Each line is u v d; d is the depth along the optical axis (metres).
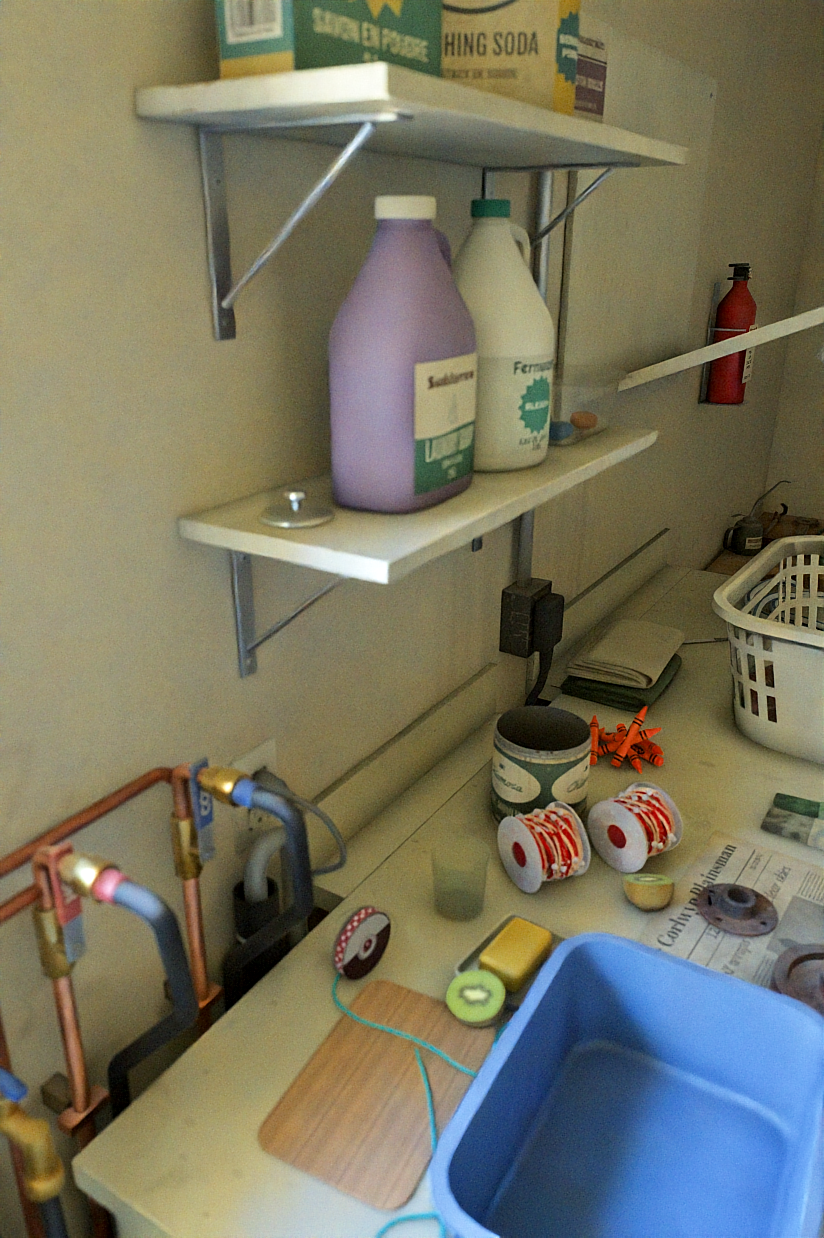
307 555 0.772
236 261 0.846
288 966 0.996
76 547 0.758
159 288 0.777
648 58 1.522
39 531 0.725
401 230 0.815
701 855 1.175
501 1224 0.736
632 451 1.183
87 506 0.759
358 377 0.814
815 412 3.044
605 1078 0.863
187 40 0.752
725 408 2.501
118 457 0.776
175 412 0.820
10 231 0.655
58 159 0.676
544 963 0.998
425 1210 0.749
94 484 0.761
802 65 2.437
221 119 0.729
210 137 0.783
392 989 0.962
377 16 0.719
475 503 0.896
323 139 0.862
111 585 0.797
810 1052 0.787
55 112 0.667
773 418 3.077
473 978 0.924
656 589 2.092
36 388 0.697
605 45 1.093
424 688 1.334
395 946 1.025
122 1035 0.929
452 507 0.882
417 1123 0.817
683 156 1.119
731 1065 0.839
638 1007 0.873
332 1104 0.835
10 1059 0.811
